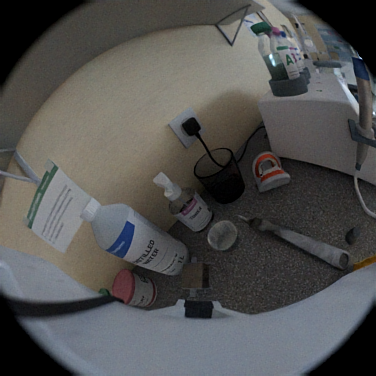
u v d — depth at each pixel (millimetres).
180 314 51
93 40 74
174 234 337
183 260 244
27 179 115
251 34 281
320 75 128
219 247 239
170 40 191
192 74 266
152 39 170
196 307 57
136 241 172
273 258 166
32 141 119
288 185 227
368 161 62
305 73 119
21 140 94
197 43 226
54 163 170
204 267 209
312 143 166
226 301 161
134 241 170
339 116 82
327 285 77
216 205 319
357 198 97
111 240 148
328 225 129
